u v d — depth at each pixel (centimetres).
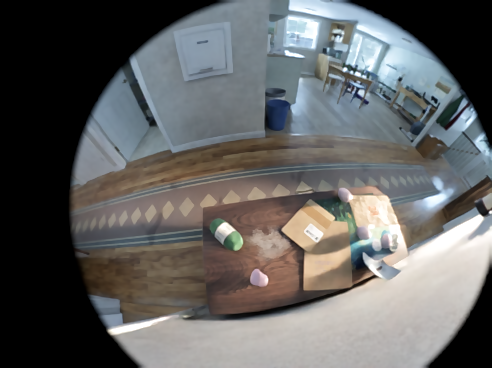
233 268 51.9
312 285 51.2
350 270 54.8
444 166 228.0
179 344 19.2
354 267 55.9
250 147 158.4
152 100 85.6
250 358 16.1
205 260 51.7
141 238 95.4
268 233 60.2
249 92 115.7
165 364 10.9
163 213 110.1
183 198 119.7
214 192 125.9
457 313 8.0
